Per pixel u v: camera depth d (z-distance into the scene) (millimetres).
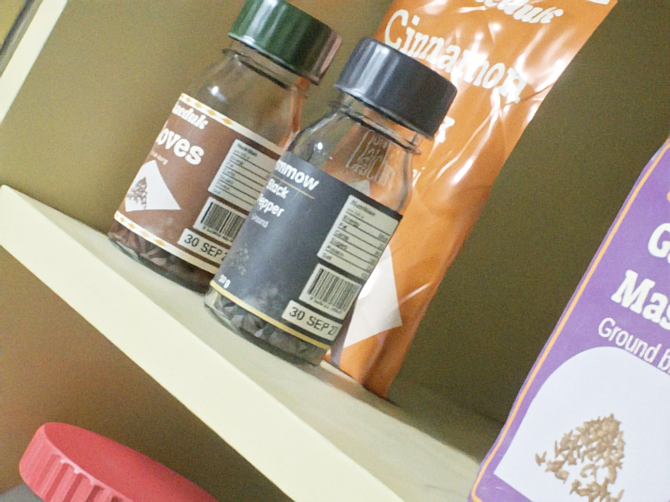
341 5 710
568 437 472
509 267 796
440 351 790
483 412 814
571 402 477
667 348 460
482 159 639
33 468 636
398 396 684
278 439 482
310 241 584
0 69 671
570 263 813
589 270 490
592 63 784
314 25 642
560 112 783
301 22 640
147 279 608
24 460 644
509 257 794
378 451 500
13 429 695
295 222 585
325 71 659
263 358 567
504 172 778
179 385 526
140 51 672
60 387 699
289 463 475
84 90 666
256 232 591
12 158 660
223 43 689
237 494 758
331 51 652
